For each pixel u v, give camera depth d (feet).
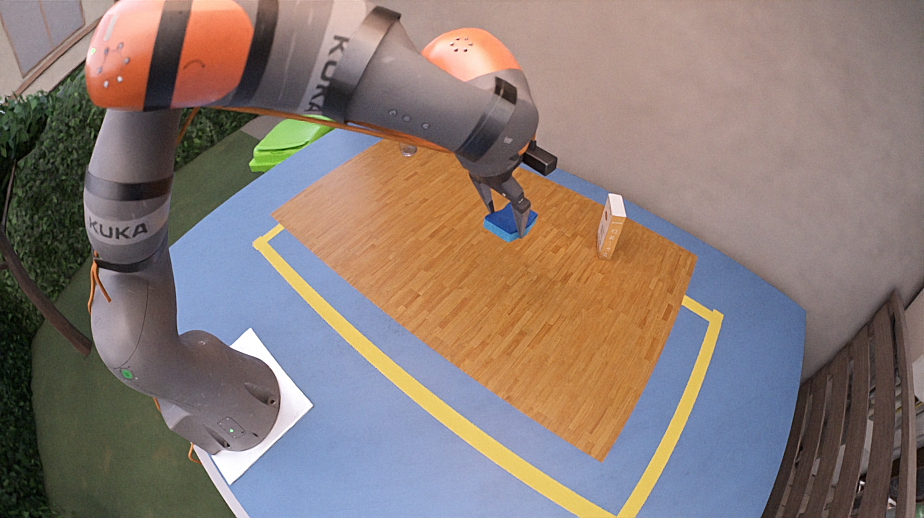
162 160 0.934
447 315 2.679
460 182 3.687
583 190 3.556
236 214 3.622
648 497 1.696
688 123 2.666
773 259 2.715
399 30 0.959
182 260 3.205
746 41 1.736
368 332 2.611
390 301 2.779
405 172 3.853
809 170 1.927
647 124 2.980
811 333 2.635
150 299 1.220
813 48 1.222
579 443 2.004
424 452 2.034
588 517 1.679
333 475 1.921
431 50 1.222
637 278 2.805
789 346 2.186
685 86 2.455
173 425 1.578
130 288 1.132
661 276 2.802
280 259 3.125
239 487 1.790
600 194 3.512
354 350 2.516
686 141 2.795
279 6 0.706
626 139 3.249
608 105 3.135
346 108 1.011
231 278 3.003
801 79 1.520
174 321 1.395
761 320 2.408
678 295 2.664
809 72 1.406
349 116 1.112
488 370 2.382
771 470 1.546
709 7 1.775
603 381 2.264
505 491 1.848
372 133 1.241
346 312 2.731
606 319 2.578
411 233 3.242
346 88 0.948
